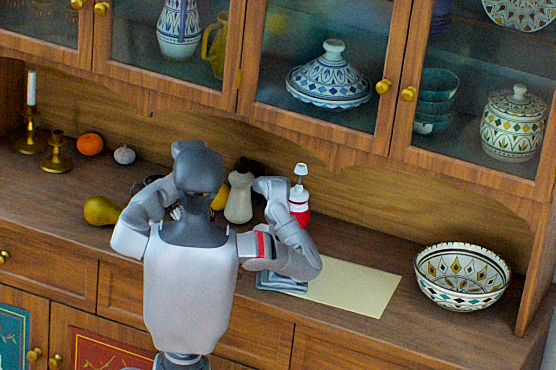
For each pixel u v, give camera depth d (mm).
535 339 3564
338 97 3531
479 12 3220
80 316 3809
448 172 3409
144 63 3682
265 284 3593
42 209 3790
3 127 4075
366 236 3873
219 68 3624
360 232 3887
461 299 3547
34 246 3768
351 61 3722
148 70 3595
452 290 3536
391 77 3356
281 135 3554
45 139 4108
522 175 3419
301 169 3769
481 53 3328
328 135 3481
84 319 3808
